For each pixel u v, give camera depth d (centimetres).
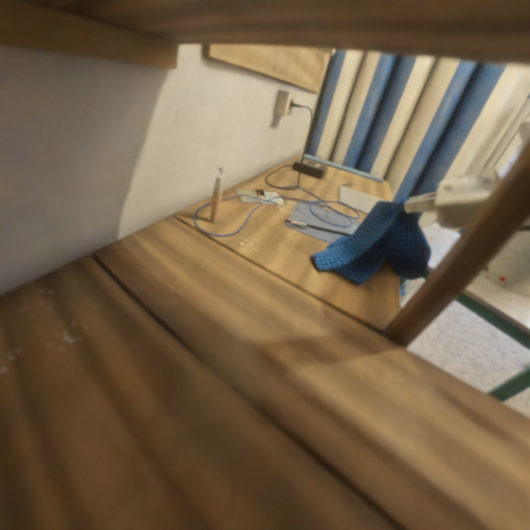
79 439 16.5
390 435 18.9
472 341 118.6
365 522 14.1
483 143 87.7
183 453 16.8
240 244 44.4
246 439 18.1
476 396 22.4
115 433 17.3
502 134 83.2
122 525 13.0
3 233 25.2
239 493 15.0
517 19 9.5
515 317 40.5
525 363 106.6
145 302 29.8
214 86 46.5
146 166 40.3
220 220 51.4
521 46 12.0
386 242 39.8
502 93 71.2
